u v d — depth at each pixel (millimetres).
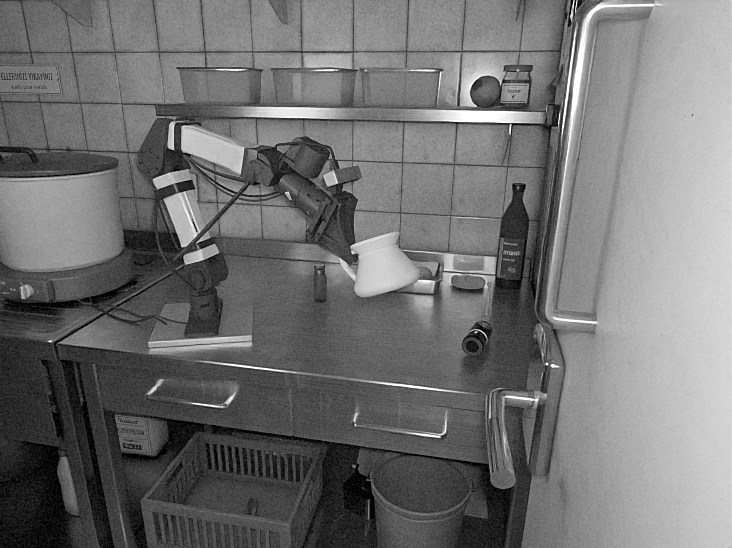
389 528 1289
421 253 1603
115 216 1407
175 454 1827
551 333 657
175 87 1609
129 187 1754
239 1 1488
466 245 1584
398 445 1068
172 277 1529
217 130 1532
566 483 540
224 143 1030
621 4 389
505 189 1508
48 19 1621
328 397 1064
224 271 1183
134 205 1773
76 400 1230
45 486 1674
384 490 1439
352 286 1475
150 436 1771
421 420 1037
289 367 1041
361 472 1575
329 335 1179
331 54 1484
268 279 1522
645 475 326
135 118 1669
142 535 1451
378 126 1522
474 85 1300
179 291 1424
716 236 259
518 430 1006
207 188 1697
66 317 1260
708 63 284
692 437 267
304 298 1386
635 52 420
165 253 1747
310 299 1380
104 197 1352
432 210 1571
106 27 1591
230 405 1122
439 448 1050
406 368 1042
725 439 235
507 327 1229
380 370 1034
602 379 439
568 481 532
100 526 1353
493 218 1542
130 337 1158
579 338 534
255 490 1602
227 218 1718
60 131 1738
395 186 1570
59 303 1346
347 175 957
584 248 545
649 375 333
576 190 610
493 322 1255
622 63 456
